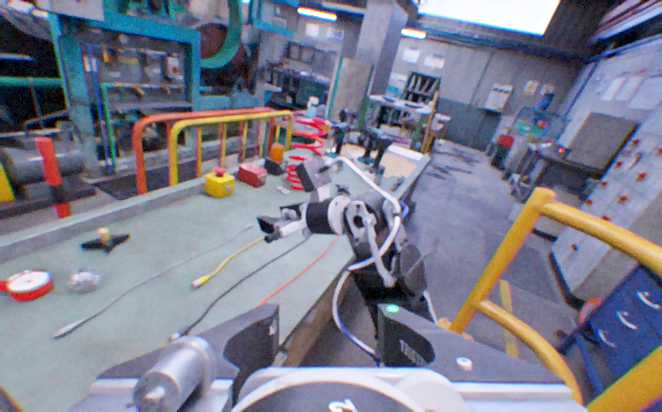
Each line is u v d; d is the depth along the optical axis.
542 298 2.477
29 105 3.345
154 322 0.579
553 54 6.652
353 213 0.366
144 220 0.850
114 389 0.082
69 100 2.139
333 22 8.615
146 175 2.824
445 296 2.216
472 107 7.776
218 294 0.675
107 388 0.082
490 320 2.091
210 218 0.932
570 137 3.723
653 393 0.826
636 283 1.579
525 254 3.120
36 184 2.021
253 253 0.829
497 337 1.959
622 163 2.545
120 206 0.884
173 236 0.817
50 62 3.543
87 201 2.266
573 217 1.249
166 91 2.928
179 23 3.340
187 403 0.078
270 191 1.191
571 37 6.655
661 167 2.064
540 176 3.935
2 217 1.900
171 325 0.582
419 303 0.366
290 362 1.251
